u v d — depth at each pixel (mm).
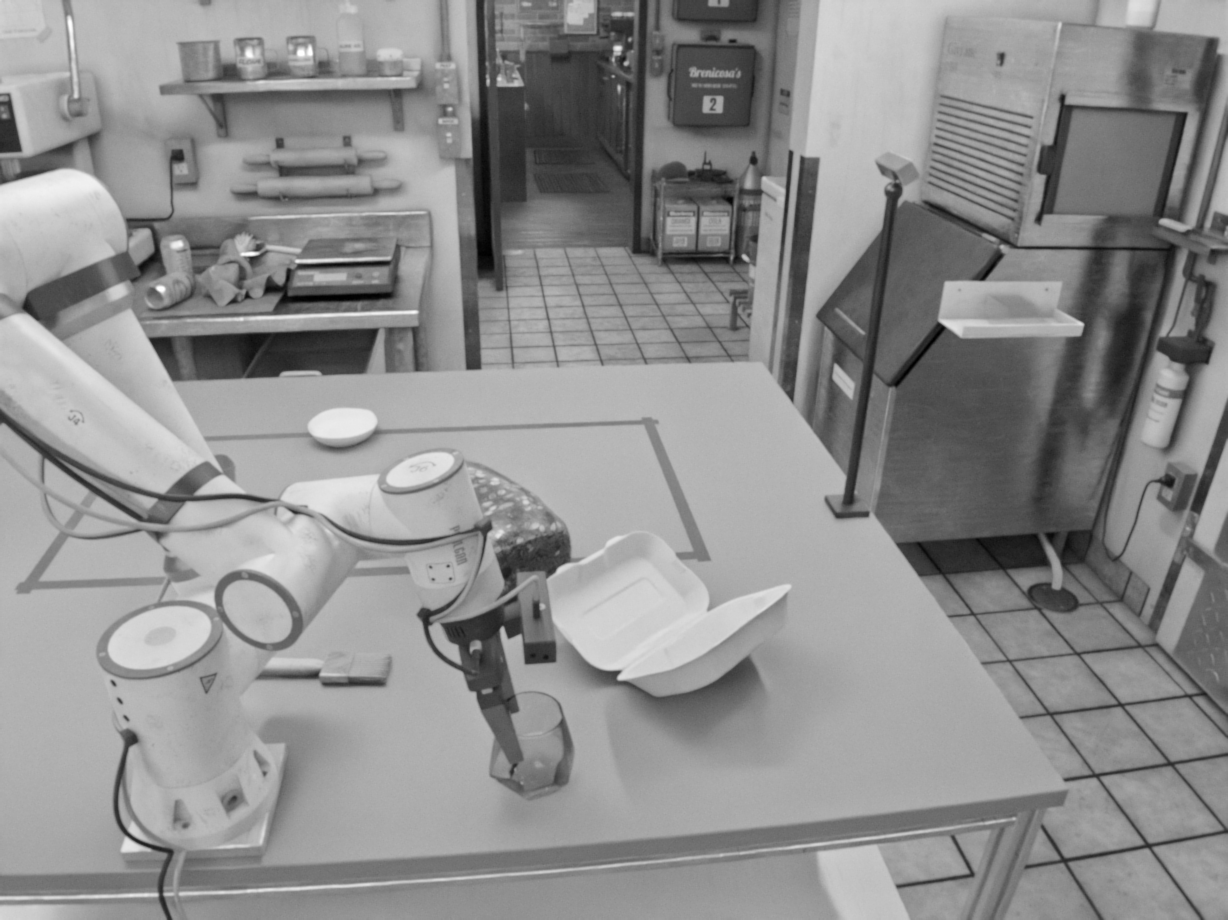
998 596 2520
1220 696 2074
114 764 966
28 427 667
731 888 1412
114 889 866
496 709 837
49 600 1230
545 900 1387
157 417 856
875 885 1416
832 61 2433
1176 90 1995
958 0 2396
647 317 4658
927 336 2213
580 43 9421
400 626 1205
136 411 718
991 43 2174
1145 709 2102
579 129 9830
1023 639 2347
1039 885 1666
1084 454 2439
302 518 769
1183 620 2202
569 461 1641
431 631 1198
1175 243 2012
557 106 9686
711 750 1015
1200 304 2117
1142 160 2056
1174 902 1619
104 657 788
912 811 939
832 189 2601
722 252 5875
